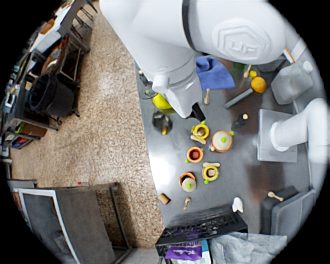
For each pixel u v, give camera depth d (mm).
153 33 95
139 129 1570
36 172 1894
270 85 541
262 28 54
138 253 1195
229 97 577
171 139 598
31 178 1924
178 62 147
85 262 656
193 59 165
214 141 490
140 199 1433
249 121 541
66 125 1841
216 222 458
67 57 1982
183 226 508
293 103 500
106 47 1960
